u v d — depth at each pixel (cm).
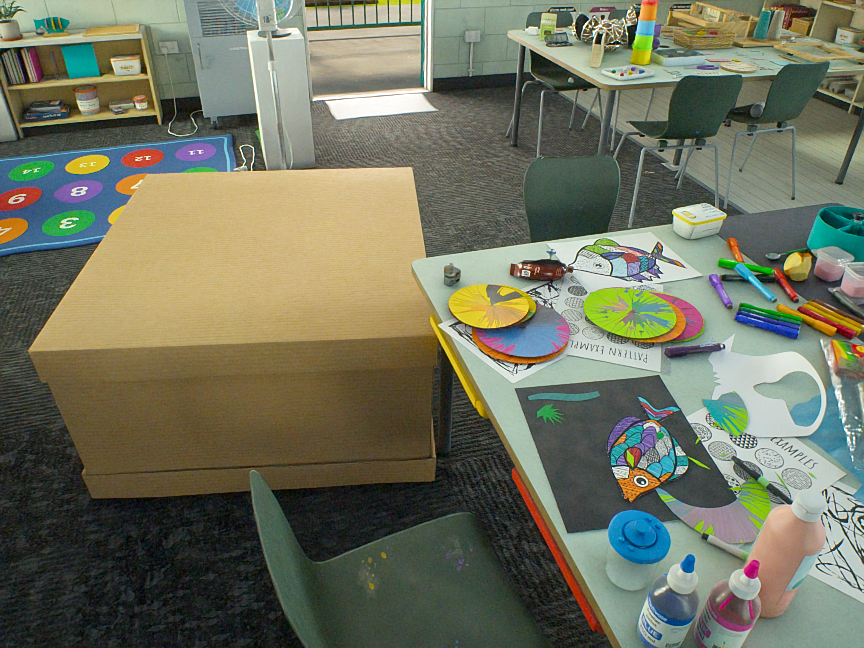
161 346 156.3
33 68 409.8
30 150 407.0
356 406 175.3
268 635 153.2
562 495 107.1
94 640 151.1
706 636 83.9
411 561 126.6
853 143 362.3
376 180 237.3
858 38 497.9
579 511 104.5
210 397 167.9
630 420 121.5
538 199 212.2
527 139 428.2
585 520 103.1
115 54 435.6
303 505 184.6
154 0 425.5
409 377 169.8
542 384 130.0
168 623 155.1
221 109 427.0
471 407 218.5
